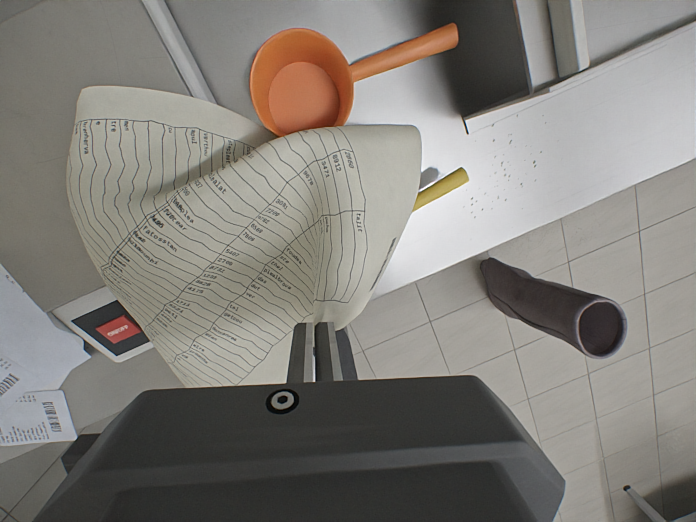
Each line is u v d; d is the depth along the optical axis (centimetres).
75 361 28.5
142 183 17.9
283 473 6.0
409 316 134.0
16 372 28.4
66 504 5.7
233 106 23.6
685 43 25.7
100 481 5.7
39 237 21.0
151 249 16.0
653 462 182.7
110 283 19.2
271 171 15.0
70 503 5.7
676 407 169.9
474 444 6.6
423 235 28.5
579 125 26.9
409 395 7.8
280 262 19.3
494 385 151.3
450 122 25.7
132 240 15.9
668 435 176.6
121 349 26.4
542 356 148.8
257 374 23.0
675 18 16.9
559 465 174.8
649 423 171.7
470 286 132.5
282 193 15.9
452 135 26.0
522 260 131.2
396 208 16.8
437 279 129.8
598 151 27.8
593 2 16.3
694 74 26.5
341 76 21.3
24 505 85.9
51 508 5.9
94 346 25.9
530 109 26.0
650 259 137.8
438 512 5.5
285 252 18.9
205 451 6.2
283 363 23.2
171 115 18.9
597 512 192.4
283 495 5.7
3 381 28.5
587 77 25.4
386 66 20.1
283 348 22.6
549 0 15.9
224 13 21.8
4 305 26.4
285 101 23.6
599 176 28.5
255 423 6.9
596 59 17.2
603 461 177.7
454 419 7.2
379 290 29.8
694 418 174.3
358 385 8.1
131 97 18.2
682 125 27.8
